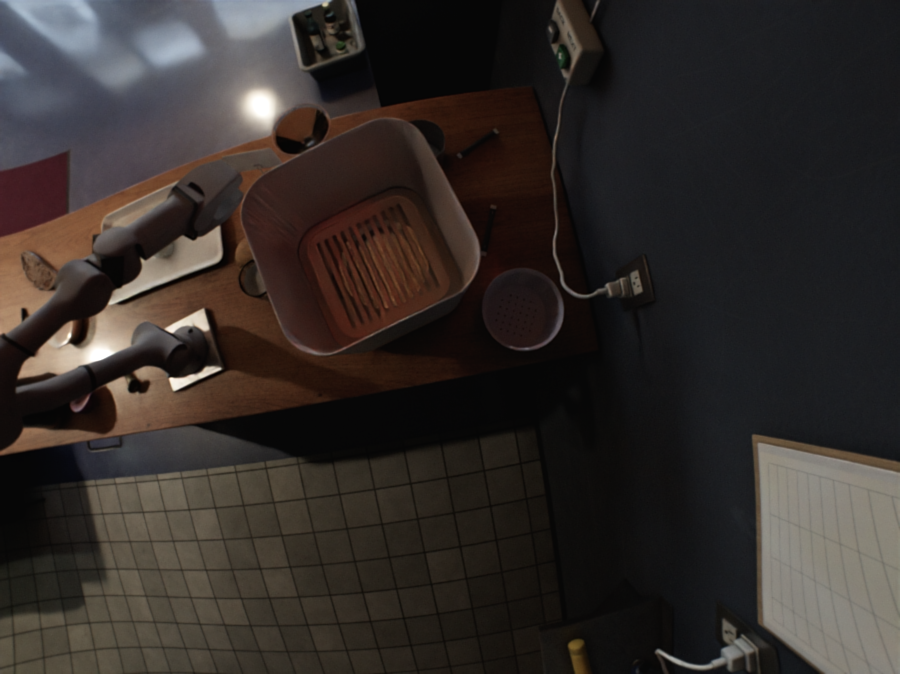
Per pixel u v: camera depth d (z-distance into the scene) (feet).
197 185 1.946
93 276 1.506
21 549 5.643
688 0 1.036
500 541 5.531
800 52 0.766
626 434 2.494
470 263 2.002
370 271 2.454
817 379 0.926
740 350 1.285
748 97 0.942
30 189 5.936
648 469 2.221
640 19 1.302
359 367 2.713
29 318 1.343
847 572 0.822
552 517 5.295
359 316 2.393
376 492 5.593
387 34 3.083
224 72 5.956
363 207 2.362
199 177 1.951
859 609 0.808
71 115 6.010
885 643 0.775
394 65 3.535
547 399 4.583
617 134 1.825
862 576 0.789
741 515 1.347
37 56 6.085
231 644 5.512
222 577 5.569
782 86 0.826
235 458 5.651
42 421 2.530
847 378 0.823
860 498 0.772
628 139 1.737
